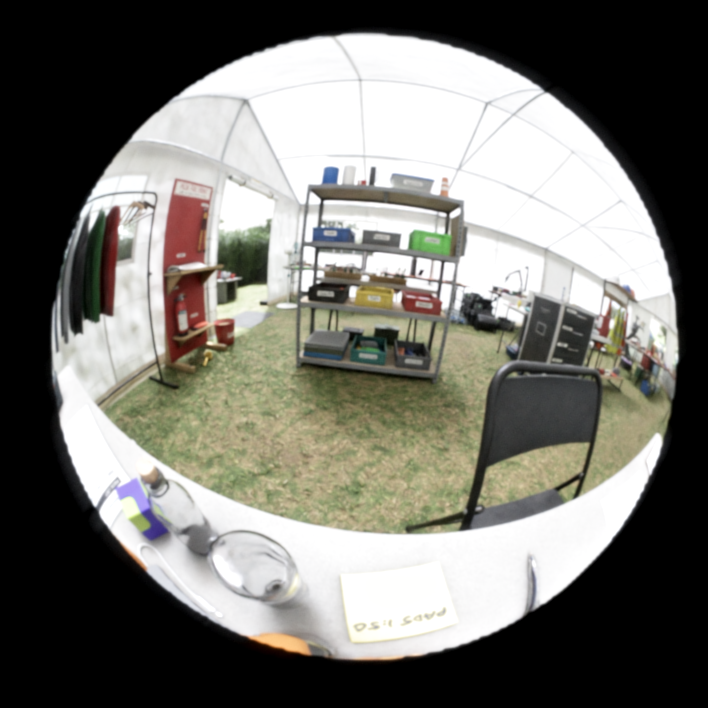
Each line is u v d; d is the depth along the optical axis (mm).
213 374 1736
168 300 1513
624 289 1511
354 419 1473
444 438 1346
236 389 1598
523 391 405
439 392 1885
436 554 134
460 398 1812
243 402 1469
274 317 3499
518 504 422
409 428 1429
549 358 1742
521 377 407
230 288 4618
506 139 1814
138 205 703
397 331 2810
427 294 2173
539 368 383
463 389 1958
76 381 176
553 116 598
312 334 2205
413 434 1375
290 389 1715
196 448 981
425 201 1736
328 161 3154
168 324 1560
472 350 2937
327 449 1195
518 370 384
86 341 674
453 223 1813
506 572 96
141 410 1055
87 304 539
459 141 2239
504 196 3186
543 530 128
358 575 112
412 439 1311
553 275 4537
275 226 3708
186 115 697
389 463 1139
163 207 1231
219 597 56
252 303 4396
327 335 2218
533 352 2027
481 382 2108
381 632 55
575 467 939
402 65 818
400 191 1513
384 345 2302
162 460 804
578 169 1471
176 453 892
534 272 4601
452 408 1669
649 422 942
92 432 125
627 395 1792
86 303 569
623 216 1460
